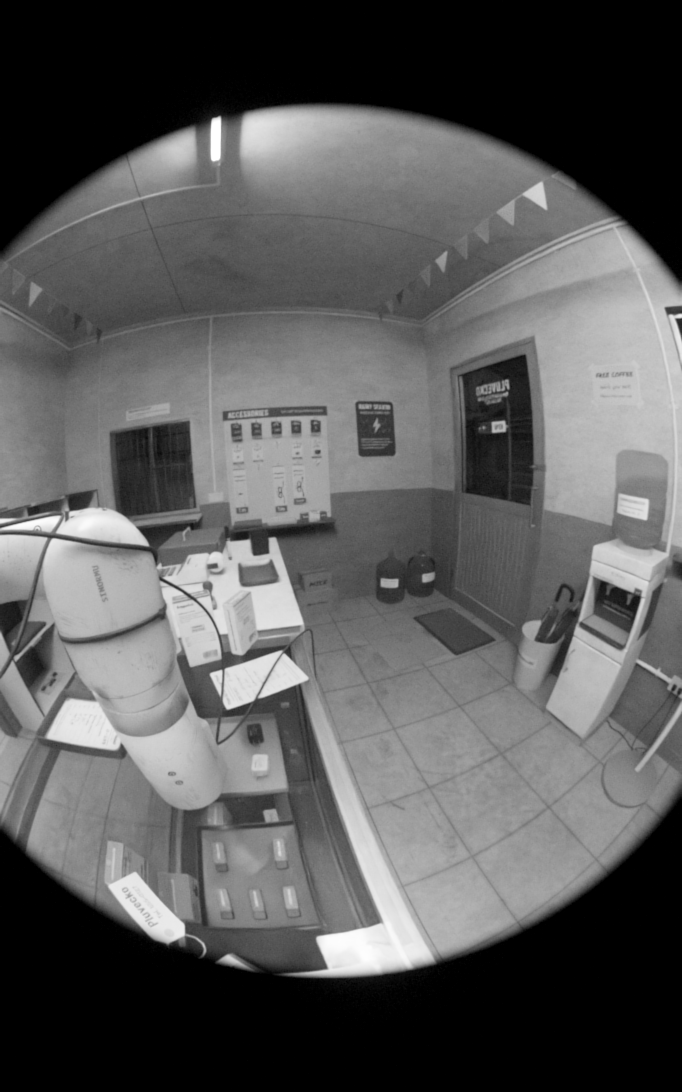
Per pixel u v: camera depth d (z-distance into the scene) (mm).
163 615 202
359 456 2593
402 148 410
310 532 2654
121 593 177
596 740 873
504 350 1570
